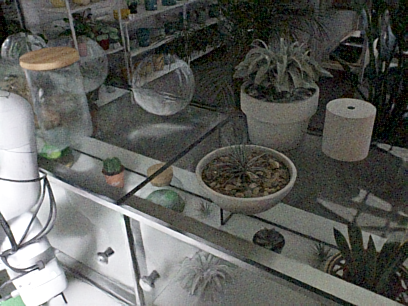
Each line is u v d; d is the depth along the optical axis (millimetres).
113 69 3979
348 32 4835
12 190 597
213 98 3829
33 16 3128
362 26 5875
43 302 679
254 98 659
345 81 4067
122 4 3861
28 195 621
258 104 653
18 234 653
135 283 693
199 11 4524
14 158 578
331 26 4213
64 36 3407
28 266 653
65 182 661
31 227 670
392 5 1913
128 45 3540
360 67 3785
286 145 693
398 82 2240
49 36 3286
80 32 3239
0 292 800
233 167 576
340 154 665
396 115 2180
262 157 598
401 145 2256
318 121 3333
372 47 2230
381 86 2358
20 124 562
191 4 4771
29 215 677
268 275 489
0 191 589
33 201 638
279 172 558
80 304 767
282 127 670
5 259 623
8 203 597
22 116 562
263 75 658
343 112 646
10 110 551
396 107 2165
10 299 715
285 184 541
